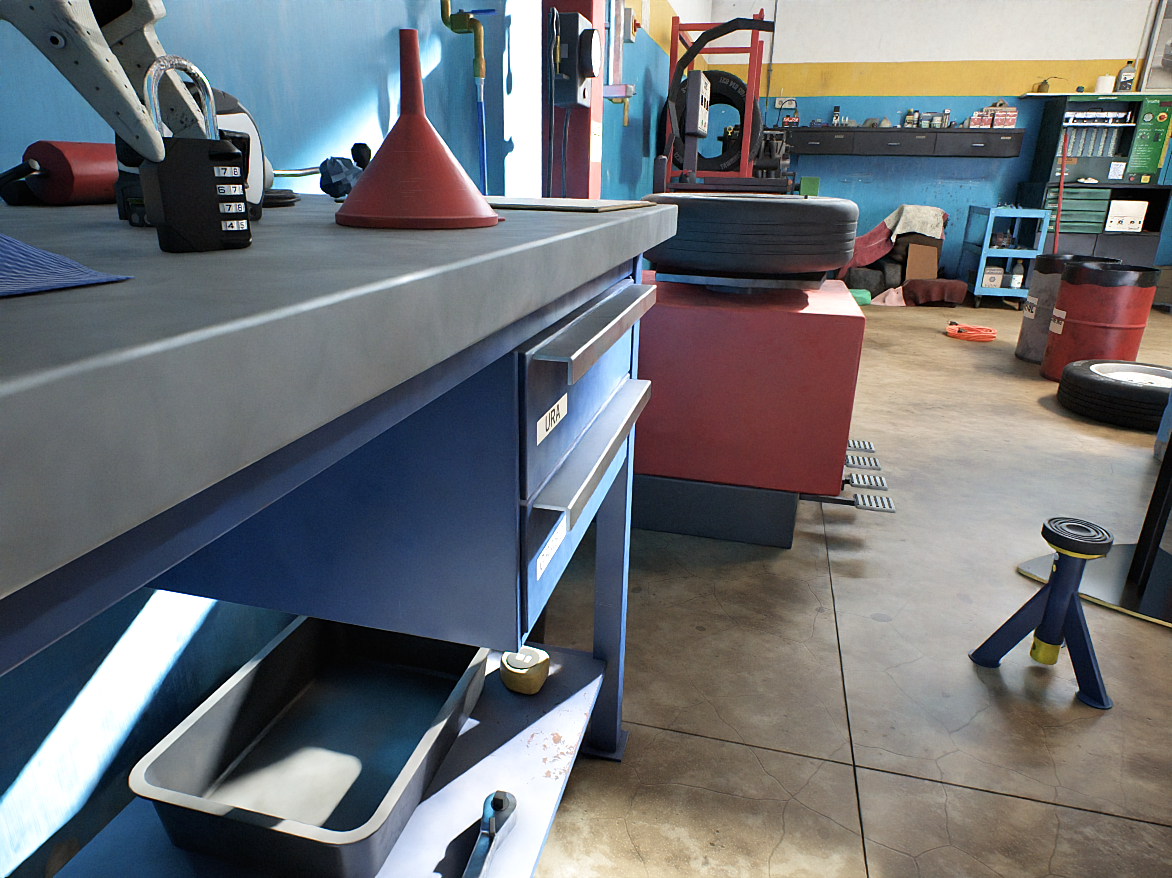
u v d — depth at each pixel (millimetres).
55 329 170
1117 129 5628
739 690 1382
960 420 2974
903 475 2407
